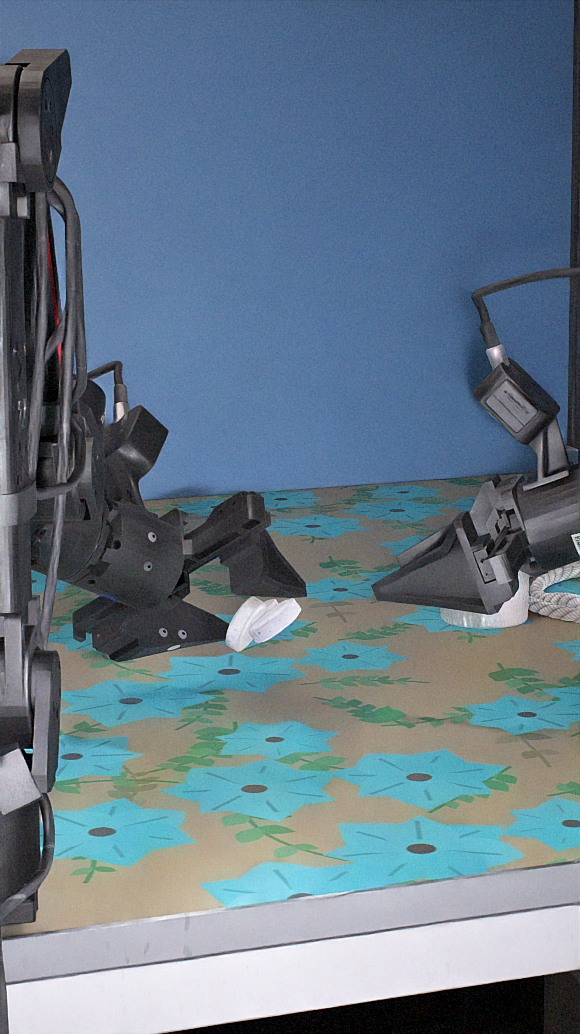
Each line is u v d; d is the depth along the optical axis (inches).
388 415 80.90
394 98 78.52
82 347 42.14
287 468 80.00
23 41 73.79
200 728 50.13
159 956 38.83
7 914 38.29
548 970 42.03
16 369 37.98
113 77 75.04
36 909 38.92
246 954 39.83
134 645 51.56
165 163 76.23
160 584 49.41
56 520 40.97
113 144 75.50
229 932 39.19
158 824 43.56
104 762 47.65
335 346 79.67
